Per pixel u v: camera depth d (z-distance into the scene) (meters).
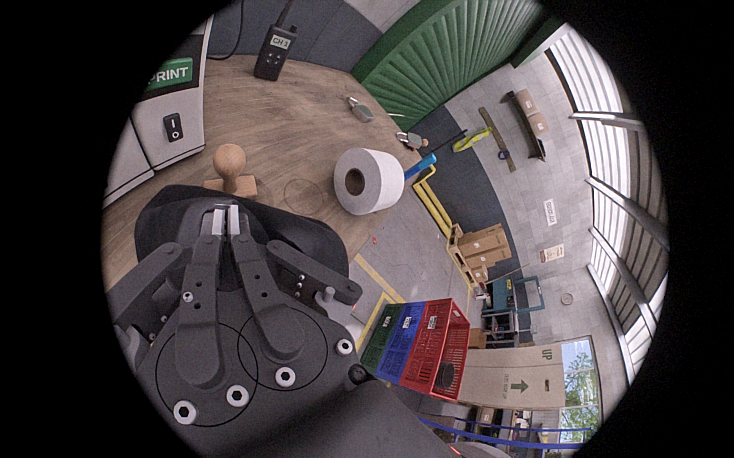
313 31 0.217
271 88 0.209
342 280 0.084
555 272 2.805
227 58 0.128
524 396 0.527
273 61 0.170
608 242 1.399
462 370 0.846
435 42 0.458
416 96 1.127
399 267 1.702
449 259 2.708
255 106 0.180
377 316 1.302
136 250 0.050
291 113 0.233
